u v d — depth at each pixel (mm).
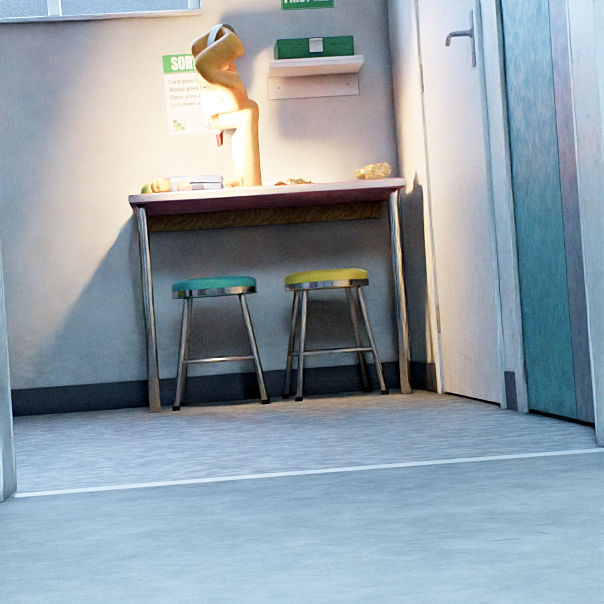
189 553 1731
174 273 5655
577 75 2697
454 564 1524
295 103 5702
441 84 4679
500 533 1718
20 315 5608
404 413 4091
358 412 4288
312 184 5130
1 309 2617
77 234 5629
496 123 3897
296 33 5708
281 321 5683
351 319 5508
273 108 5696
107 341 5631
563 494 2044
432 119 4888
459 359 4691
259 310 5677
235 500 2245
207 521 2016
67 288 5623
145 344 5118
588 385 3162
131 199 5079
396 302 5181
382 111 5728
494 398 4180
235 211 5647
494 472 2389
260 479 2538
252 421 4214
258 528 1907
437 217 4918
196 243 5663
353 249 5709
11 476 2598
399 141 5644
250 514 2059
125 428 4316
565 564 1481
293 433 3607
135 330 5639
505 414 3763
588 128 2647
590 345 2723
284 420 4155
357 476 2473
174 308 5652
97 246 5634
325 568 1554
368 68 5727
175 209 5431
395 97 5671
